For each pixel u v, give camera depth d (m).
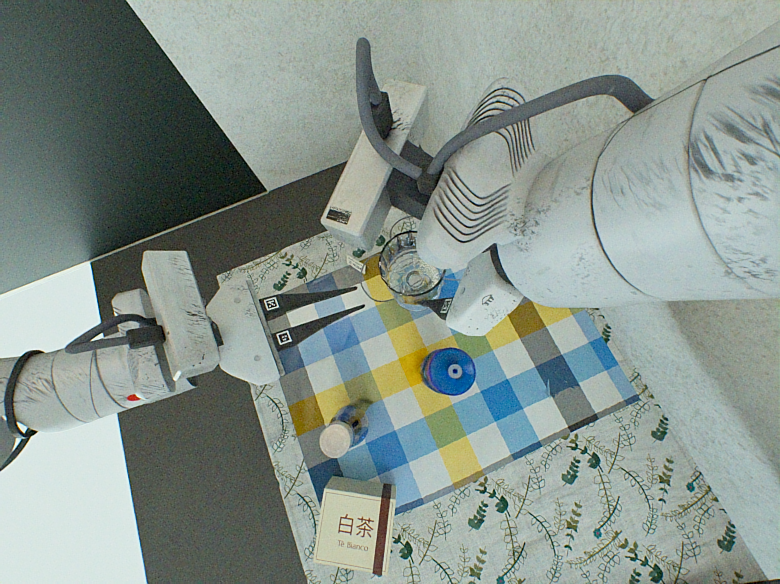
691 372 0.611
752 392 0.517
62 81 0.829
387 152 0.131
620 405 0.545
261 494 1.204
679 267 0.080
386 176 0.143
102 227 1.326
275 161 1.369
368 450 0.545
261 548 1.159
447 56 0.991
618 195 0.085
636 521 0.502
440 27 0.963
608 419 0.541
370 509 0.468
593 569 0.489
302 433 0.557
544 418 0.545
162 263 0.194
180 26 0.820
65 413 0.220
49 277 1.470
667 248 0.078
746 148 0.059
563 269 0.112
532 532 0.504
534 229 0.117
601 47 0.526
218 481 1.222
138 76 0.886
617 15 0.484
